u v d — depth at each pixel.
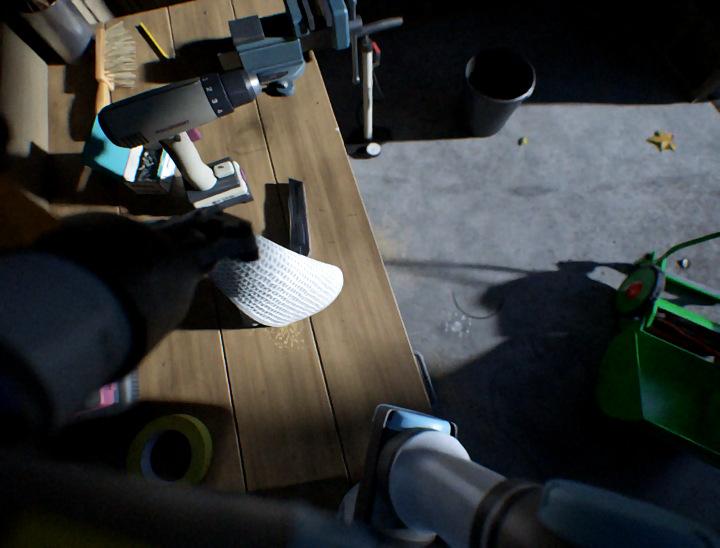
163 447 0.540
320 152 0.701
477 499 0.236
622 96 1.800
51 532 0.060
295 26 0.666
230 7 0.836
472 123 1.666
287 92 0.738
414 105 1.817
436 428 0.364
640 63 1.865
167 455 0.536
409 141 1.748
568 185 1.648
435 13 1.957
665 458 1.286
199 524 0.070
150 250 0.158
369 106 1.505
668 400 1.334
